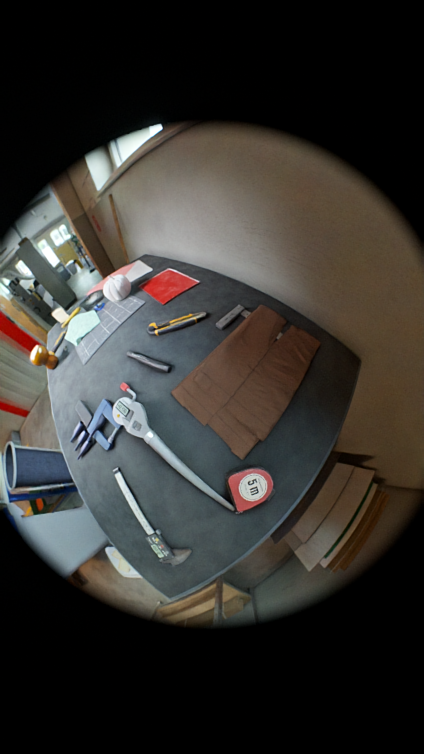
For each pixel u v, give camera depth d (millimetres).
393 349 196
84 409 272
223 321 346
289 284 343
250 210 236
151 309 414
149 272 542
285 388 261
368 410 361
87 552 337
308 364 273
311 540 344
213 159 142
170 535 173
